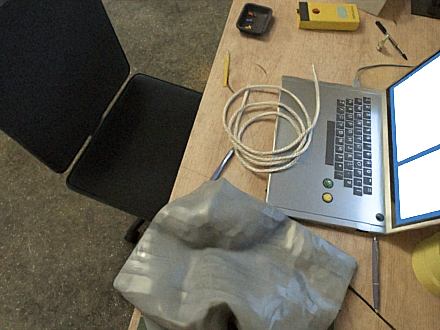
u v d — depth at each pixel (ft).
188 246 1.800
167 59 5.592
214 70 2.431
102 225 4.369
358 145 2.118
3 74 2.078
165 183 3.027
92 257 4.194
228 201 1.816
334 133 2.151
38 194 4.529
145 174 3.065
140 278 1.630
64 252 4.212
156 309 1.536
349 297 1.793
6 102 2.164
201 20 6.000
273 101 2.327
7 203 4.466
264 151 2.157
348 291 1.806
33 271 4.107
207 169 2.092
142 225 4.382
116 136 3.181
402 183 1.868
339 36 2.608
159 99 3.391
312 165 2.053
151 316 1.555
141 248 1.747
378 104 2.263
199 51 5.685
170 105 3.350
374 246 1.890
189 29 5.898
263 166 2.111
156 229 1.806
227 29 2.610
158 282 1.617
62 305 3.954
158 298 1.562
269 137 2.202
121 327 3.870
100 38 2.845
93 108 3.046
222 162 2.084
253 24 2.626
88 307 3.951
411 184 1.803
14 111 2.250
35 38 2.227
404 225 1.769
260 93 2.353
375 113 2.230
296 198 1.959
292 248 1.834
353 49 2.554
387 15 2.723
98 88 3.008
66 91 2.661
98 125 3.481
